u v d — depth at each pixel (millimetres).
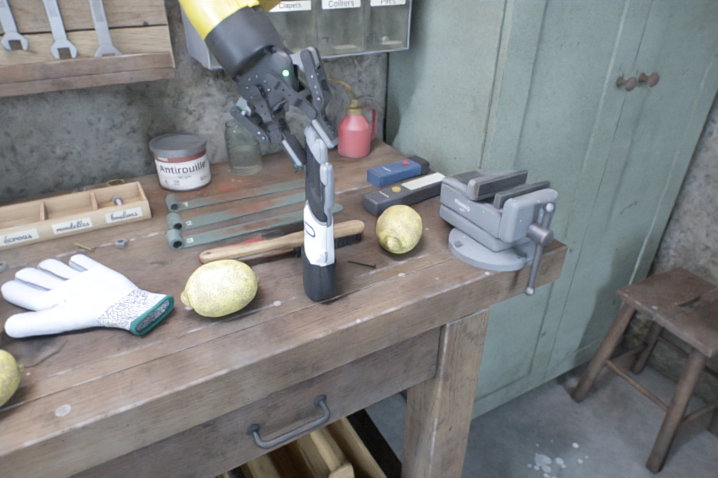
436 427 886
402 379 787
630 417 1599
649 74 1131
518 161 1061
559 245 824
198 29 533
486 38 926
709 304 1363
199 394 576
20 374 575
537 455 1480
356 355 685
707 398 1634
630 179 1312
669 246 1618
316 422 673
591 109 1100
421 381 817
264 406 657
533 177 1111
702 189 1484
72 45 852
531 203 702
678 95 1242
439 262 779
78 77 812
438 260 784
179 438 609
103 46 859
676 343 1674
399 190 932
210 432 630
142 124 1033
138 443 565
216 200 954
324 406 695
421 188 948
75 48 856
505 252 764
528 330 1421
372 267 765
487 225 755
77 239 834
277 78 543
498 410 1619
